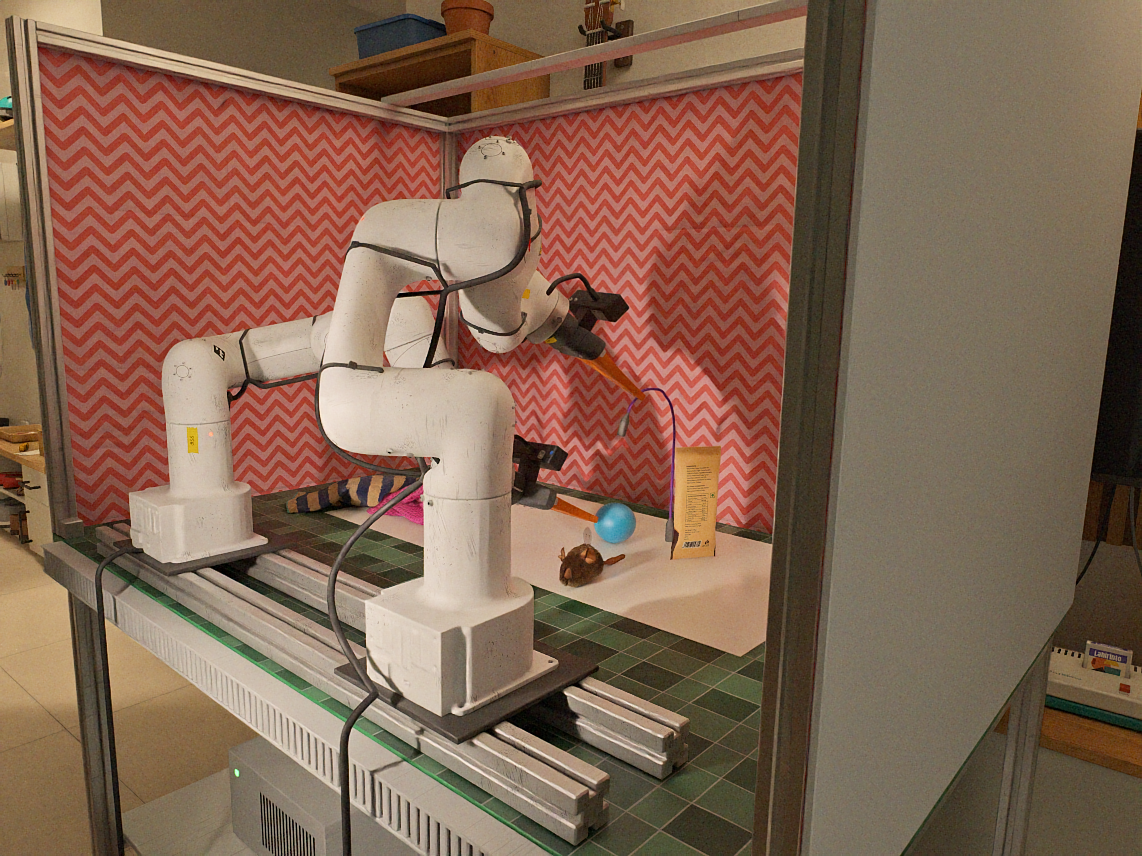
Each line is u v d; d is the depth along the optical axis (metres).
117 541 1.103
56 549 1.214
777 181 1.289
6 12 3.665
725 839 0.588
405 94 1.591
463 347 1.839
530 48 2.184
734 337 1.372
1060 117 0.661
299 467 1.612
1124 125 0.905
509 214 0.772
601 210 1.531
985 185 0.523
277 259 1.520
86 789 1.362
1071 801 1.204
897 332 0.434
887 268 0.411
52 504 1.275
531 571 1.154
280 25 3.606
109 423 1.333
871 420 0.421
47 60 1.203
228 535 1.069
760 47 1.771
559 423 1.667
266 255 1.502
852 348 0.389
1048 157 0.647
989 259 0.553
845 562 0.419
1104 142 0.825
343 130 1.590
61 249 1.248
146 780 1.892
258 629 0.868
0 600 2.955
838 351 0.393
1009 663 0.793
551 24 2.129
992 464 0.634
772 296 1.317
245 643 0.894
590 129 1.526
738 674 0.850
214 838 1.361
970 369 0.552
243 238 1.465
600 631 0.953
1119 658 1.291
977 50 0.476
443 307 0.794
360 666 0.689
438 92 1.530
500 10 2.236
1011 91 0.542
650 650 0.904
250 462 1.531
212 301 1.437
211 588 0.953
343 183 1.605
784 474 0.419
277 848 1.268
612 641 0.925
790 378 0.411
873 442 0.427
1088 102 0.739
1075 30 0.663
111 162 1.286
